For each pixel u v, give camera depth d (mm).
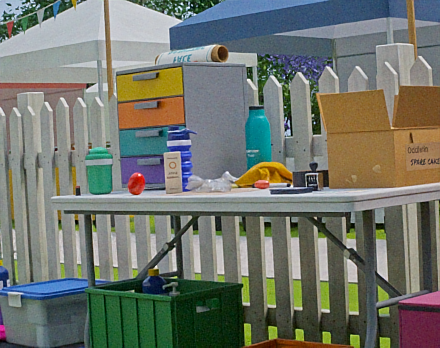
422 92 2650
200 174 3228
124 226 4019
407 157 2634
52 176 4339
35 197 4433
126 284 3270
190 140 3101
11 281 4602
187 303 2941
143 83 3319
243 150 3372
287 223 3434
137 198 2920
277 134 3438
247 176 3121
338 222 3274
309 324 3378
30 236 4573
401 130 2619
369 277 2552
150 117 3303
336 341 3301
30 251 4579
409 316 2287
